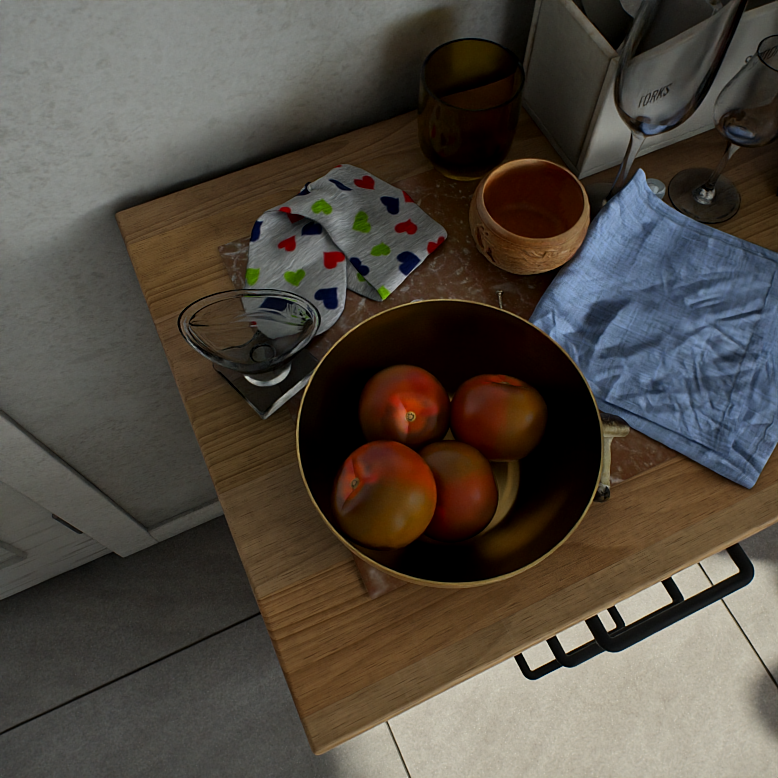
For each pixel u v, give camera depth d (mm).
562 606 446
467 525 419
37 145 519
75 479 941
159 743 1130
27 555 1111
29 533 1050
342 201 554
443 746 1126
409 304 457
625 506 473
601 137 555
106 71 494
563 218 556
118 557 1257
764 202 582
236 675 1173
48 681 1170
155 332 768
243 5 497
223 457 490
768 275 548
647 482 480
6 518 981
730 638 1193
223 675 1173
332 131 633
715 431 490
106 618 1213
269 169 600
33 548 1099
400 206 574
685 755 1119
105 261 647
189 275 555
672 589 690
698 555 459
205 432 498
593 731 1134
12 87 475
